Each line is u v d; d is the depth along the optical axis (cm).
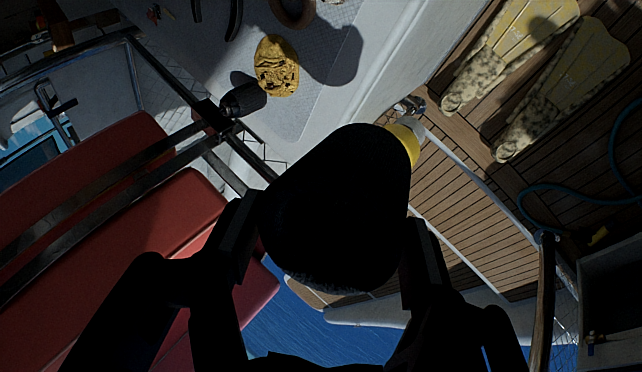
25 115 242.3
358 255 11.1
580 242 65.5
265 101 33.3
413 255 9.6
